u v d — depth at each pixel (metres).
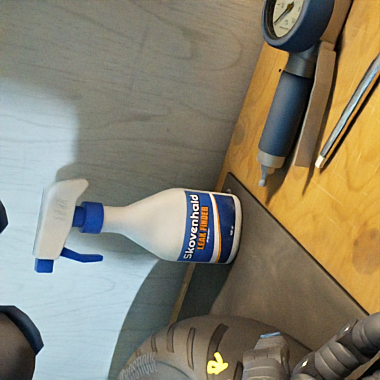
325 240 0.514
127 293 0.749
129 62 0.601
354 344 0.339
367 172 0.476
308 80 0.535
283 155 0.560
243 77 0.659
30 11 0.543
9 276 0.671
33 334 0.101
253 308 0.597
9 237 0.647
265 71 0.634
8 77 0.564
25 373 0.094
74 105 0.601
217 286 0.670
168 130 0.656
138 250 0.722
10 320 0.098
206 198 0.615
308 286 0.520
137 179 0.672
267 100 0.624
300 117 0.552
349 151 0.498
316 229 0.527
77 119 0.610
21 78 0.569
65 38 0.566
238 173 0.664
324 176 0.524
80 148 0.627
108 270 0.720
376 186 0.465
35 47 0.560
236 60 0.646
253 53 0.650
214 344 0.459
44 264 0.551
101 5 0.564
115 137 0.636
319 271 0.508
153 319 0.788
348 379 0.464
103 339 0.771
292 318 0.536
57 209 0.551
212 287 0.680
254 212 0.613
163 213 0.592
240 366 0.425
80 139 0.622
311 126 0.519
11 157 0.604
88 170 0.643
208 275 0.692
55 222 0.550
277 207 0.586
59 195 0.551
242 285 0.620
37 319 0.715
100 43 0.581
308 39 0.500
